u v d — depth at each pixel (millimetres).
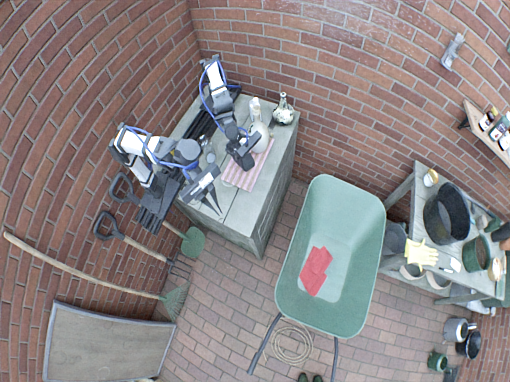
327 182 1336
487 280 704
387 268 1123
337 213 1365
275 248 1713
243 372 1303
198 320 1467
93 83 543
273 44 932
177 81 1060
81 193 639
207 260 1672
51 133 414
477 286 705
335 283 1279
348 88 961
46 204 446
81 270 681
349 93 982
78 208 631
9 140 219
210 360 1334
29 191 351
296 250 1233
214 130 1140
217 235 1761
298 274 1306
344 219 1359
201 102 1256
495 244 786
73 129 520
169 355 1325
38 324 357
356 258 1297
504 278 677
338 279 1289
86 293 718
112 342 817
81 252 676
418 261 790
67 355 485
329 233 1407
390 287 1538
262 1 747
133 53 683
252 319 1485
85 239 700
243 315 1495
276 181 1163
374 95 909
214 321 1469
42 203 424
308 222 1358
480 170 792
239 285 1592
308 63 947
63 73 384
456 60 509
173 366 1285
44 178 421
